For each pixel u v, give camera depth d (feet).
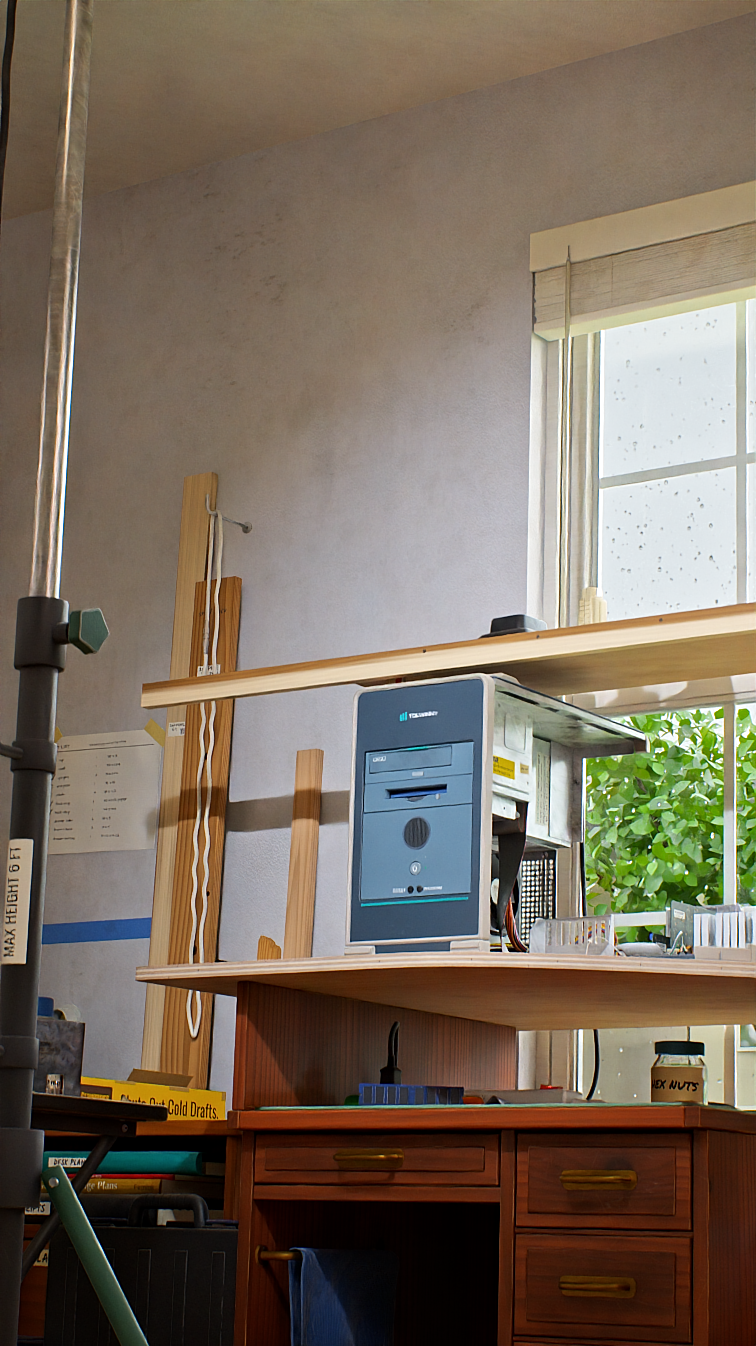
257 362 14.803
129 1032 14.332
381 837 11.430
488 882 11.086
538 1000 11.211
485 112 14.202
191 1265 11.221
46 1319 11.633
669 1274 9.425
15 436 15.838
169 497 14.987
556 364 13.774
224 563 14.635
